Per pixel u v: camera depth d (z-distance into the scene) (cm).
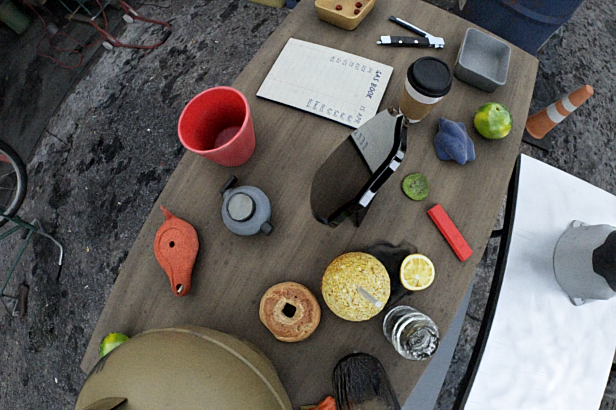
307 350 36.3
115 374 18.9
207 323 38.2
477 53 41.8
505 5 86.0
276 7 163.8
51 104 174.4
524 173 45.9
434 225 37.7
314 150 41.4
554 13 77.1
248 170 41.8
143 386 18.0
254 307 38.0
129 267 40.9
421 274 36.3
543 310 41.0
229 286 38.9
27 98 181.9
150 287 40.0
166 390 18.1
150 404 17.1
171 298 39.3
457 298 35.6
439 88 30.2
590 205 43.1
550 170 45.4
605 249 31.4
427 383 94.6
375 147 24.9
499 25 96.4
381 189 39.4
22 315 139.2
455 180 38.6
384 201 39.0
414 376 34.2
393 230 38.2
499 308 42.1
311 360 36.0
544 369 38.8
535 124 124.8
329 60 43.2
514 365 39.8
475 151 39.1
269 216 37.1
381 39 43.0
